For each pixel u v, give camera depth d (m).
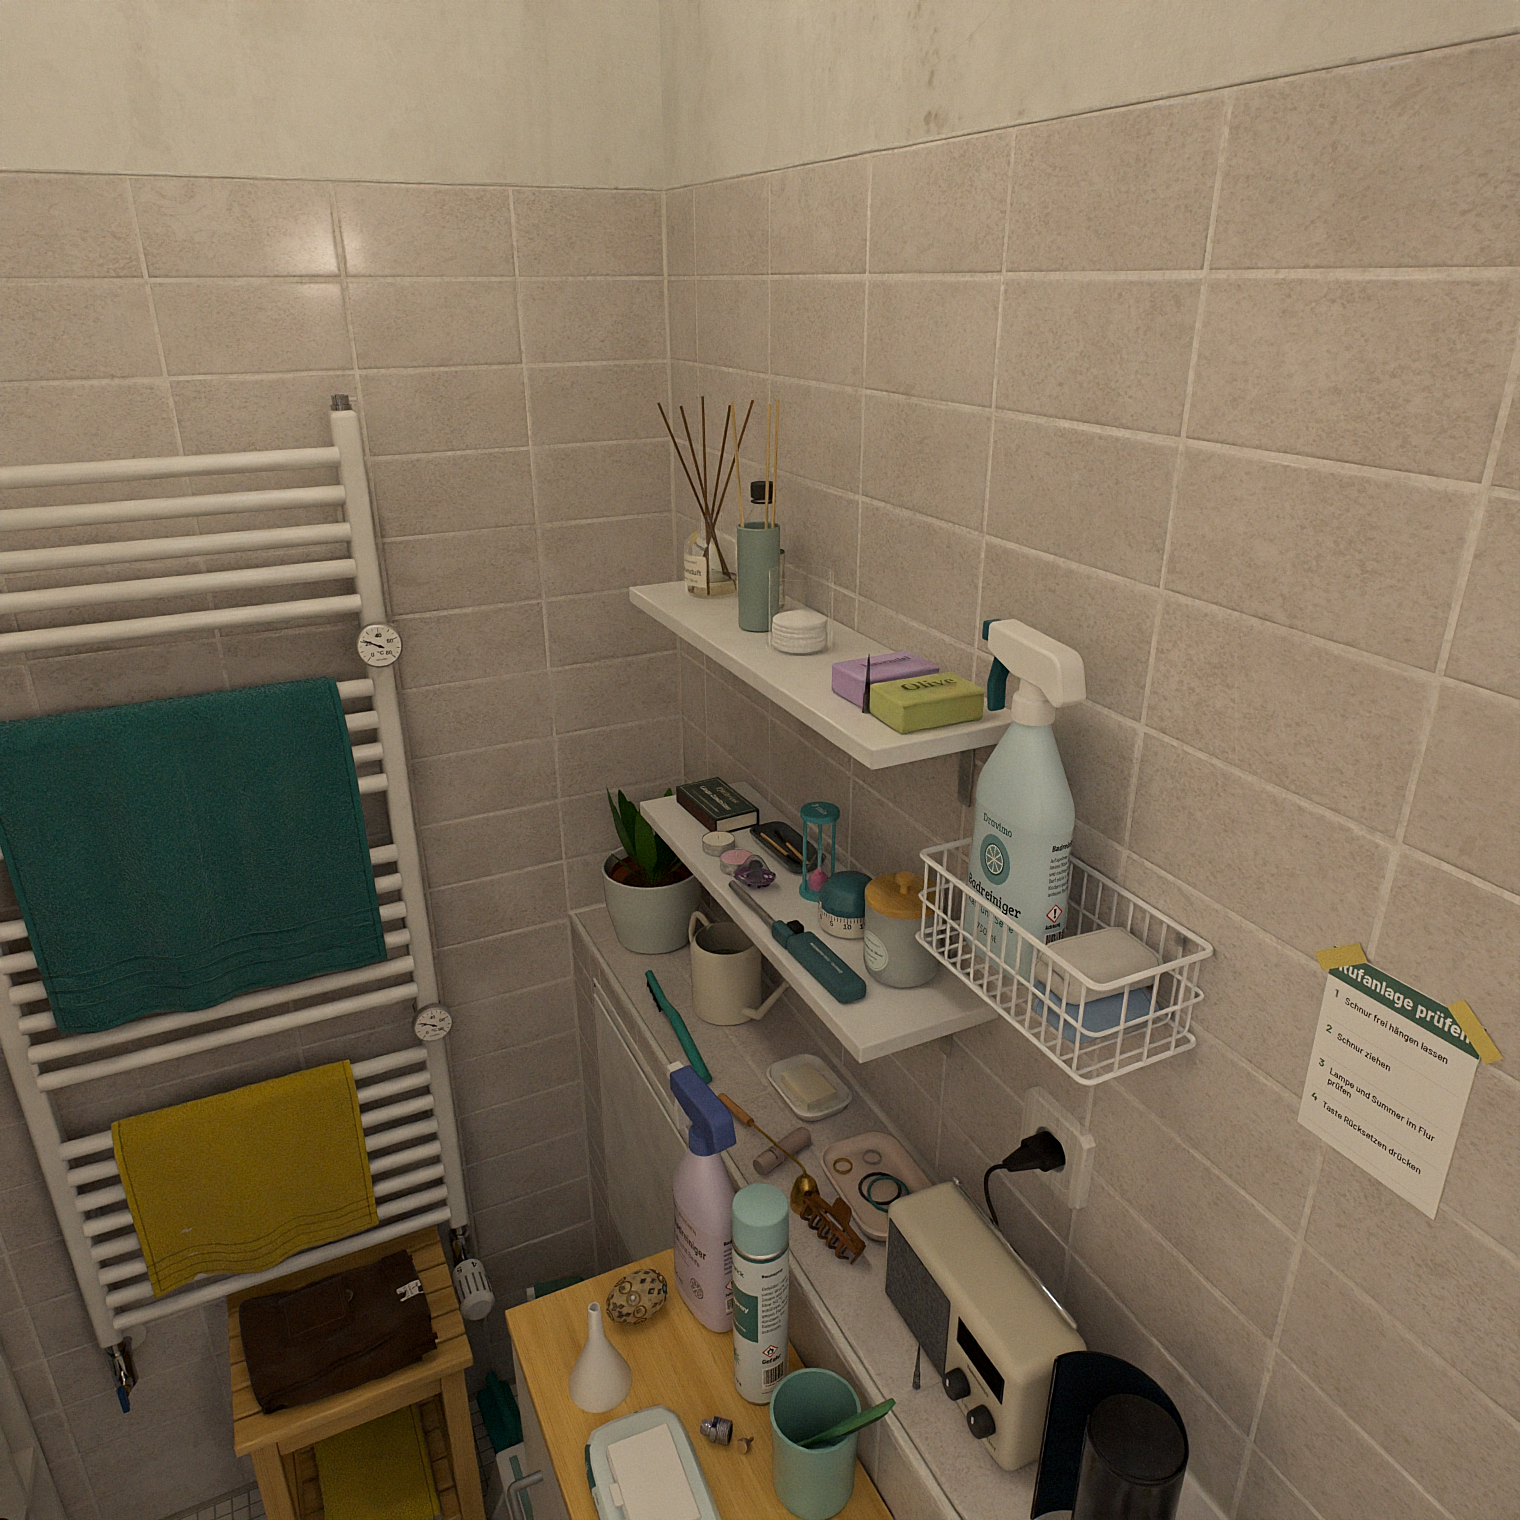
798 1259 1.098
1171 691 0.770
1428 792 0.612
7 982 1.292
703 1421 1.024
